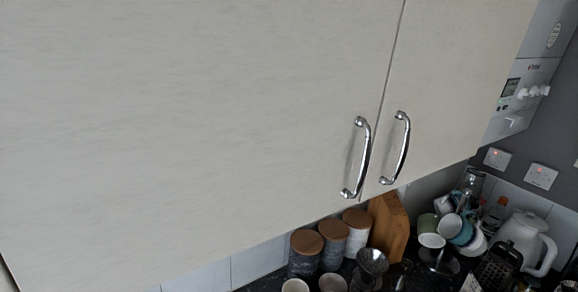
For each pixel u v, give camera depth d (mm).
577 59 979
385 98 474
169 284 778
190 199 340
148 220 320
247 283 964
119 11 229
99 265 309
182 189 328
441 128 636
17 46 204
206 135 317
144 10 238
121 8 229
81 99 238
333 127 431
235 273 914
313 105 389
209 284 867
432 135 625
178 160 310
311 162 435
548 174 1084
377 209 1099
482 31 563
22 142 228
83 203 273
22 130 225
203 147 321
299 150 410
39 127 230
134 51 246
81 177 263
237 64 303
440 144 667
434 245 1052
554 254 943
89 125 249
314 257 917
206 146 323
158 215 324
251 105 334
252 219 413
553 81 1042
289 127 381
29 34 205
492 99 732
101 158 266
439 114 604
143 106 268
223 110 316
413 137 581
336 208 528
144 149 285
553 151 1078
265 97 340
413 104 530
